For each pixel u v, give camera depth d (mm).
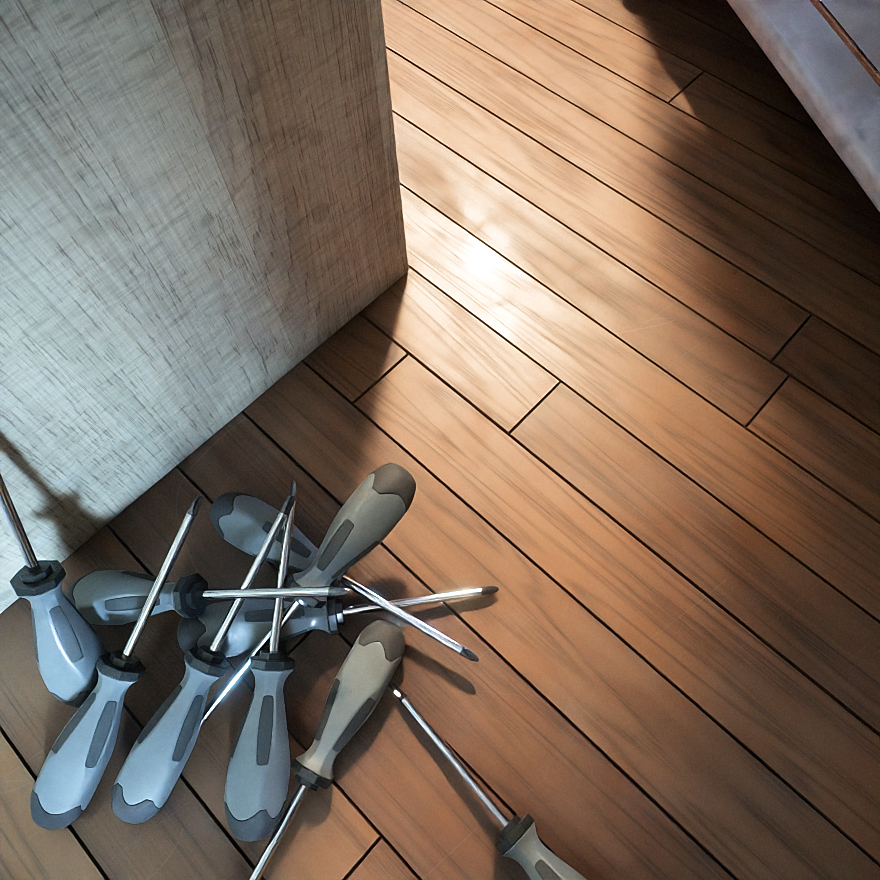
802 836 372
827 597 426
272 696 373
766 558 438
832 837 371
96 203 298
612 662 412
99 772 372
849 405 484
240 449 477
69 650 371
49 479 386
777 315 517
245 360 453
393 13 679
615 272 537
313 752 375
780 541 442
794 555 438
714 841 371
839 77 496
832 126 481
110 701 370
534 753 392
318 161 385
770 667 409
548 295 529
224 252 375
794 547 441
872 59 503
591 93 625
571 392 492
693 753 390
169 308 371
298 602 387
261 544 418
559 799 381
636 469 466
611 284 532
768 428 477
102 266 321
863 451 468
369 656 387
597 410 485
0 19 228
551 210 566
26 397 337
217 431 484
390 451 475
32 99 252
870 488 457
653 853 370
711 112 612
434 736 387
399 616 407
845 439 472
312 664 415
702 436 475
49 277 304
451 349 509
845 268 535
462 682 409
